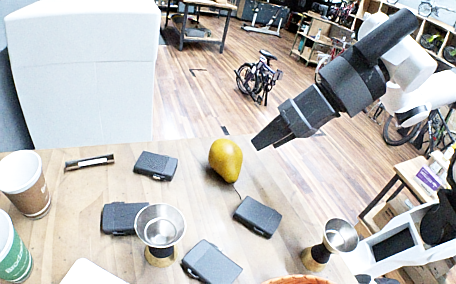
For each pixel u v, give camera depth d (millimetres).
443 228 438
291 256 319
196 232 323
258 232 335
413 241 511
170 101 2297
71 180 333
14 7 363
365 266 555
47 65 368
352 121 2936
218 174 426
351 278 298
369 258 564
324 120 317
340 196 1730
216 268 271
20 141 461
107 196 331
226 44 4481
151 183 374
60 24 333
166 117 2067
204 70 3121
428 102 432
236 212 349
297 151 2090
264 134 330
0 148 357
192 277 268
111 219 288
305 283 269
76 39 365
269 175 453
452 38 3335
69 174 341
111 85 459
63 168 346
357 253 605
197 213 350
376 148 2508
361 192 1818
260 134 333
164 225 264
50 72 380
